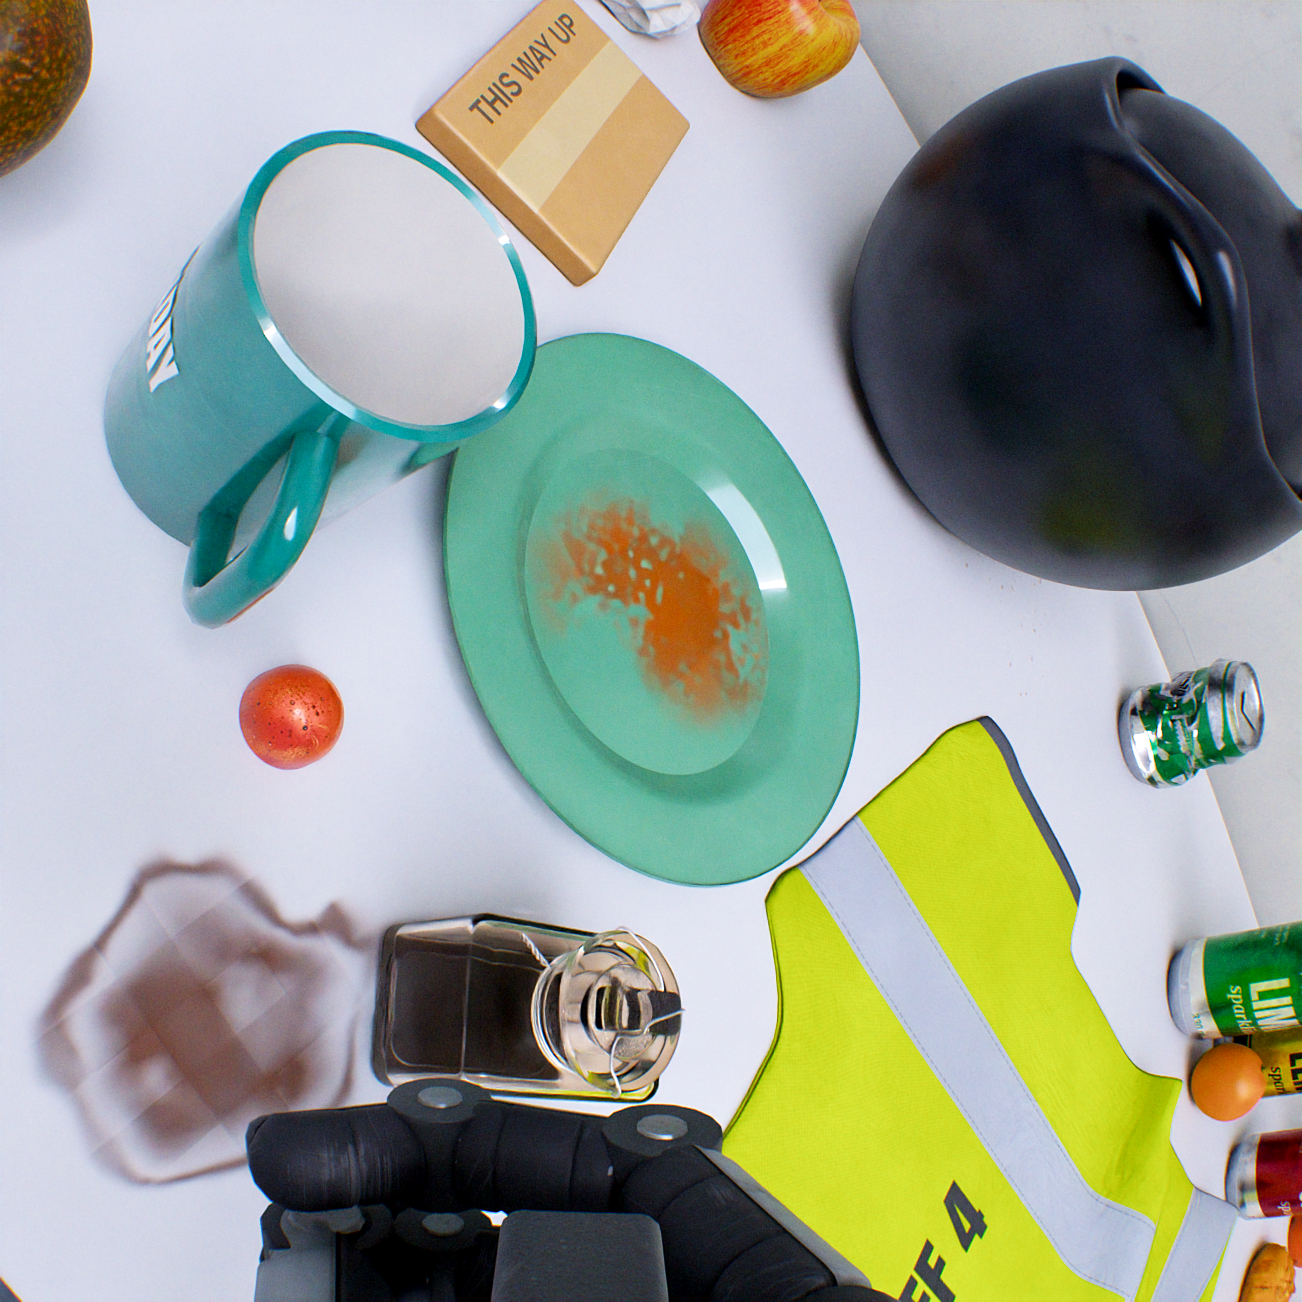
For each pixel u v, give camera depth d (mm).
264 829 298
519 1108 164
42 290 283
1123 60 470
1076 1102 553
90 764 268
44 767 259
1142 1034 630
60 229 290
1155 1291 584
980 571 608
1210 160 430
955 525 542
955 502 520
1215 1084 640
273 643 314
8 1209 219
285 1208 152
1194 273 418
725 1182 143
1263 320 423
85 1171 237
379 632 339
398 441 244
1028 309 437
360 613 336
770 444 470
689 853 382
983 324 452
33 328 280
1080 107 432
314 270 301
